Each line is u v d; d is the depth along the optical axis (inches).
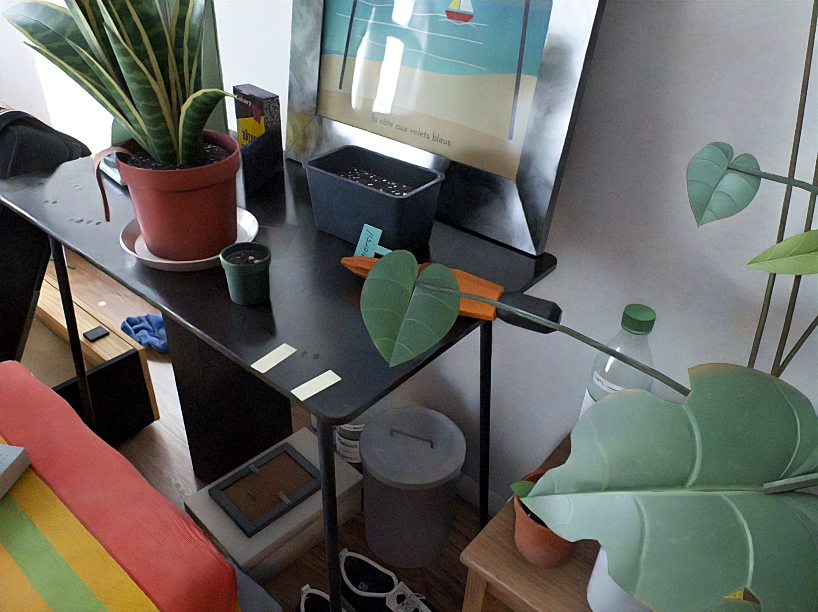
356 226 34.81
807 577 10.01
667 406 11.96
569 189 38.09
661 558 11.26
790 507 10.49
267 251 30.42
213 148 33.83
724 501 11.02
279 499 50.07
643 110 33.47
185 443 60.69
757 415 11.03
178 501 55.15
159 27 31.59
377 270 22.60
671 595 11.02
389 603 44.24
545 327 28.27
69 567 29.97
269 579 49.44
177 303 30.44
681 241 34.99
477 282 29.71
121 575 29.83
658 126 33.31
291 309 30.41
